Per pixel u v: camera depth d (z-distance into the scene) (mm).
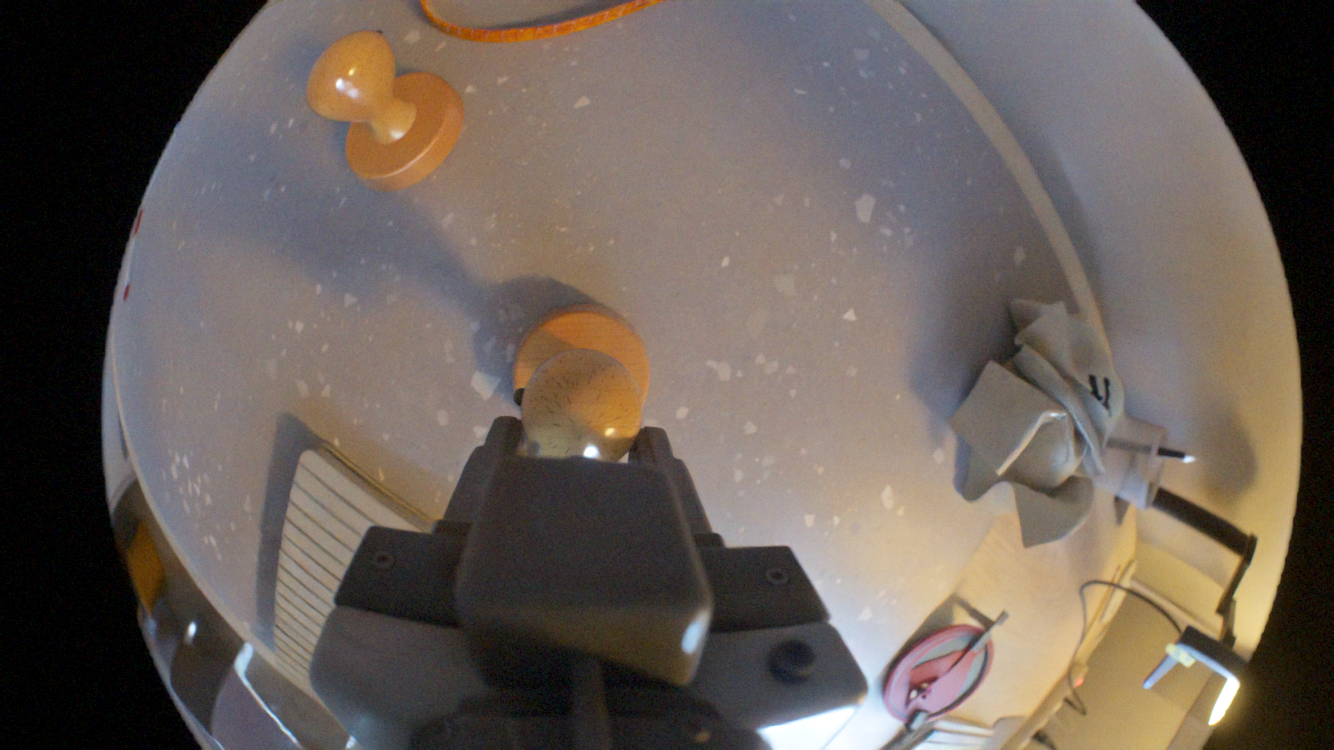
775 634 57
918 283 218
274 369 137
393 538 57
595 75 150
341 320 145
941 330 229
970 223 219
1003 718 471
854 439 228
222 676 367
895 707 298
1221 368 164
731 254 188
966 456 259
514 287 167
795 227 192
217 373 120
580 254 171
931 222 212
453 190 148
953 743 378
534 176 157
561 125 154
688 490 105
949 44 201
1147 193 155
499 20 127
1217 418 198
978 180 215
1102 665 638
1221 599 177
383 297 150
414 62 121
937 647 292
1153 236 180
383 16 99
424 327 159
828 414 220
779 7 158
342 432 156
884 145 193
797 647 51
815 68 173
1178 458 222
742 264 190
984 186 217
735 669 50
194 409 114
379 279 148
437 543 60
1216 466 224
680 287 186
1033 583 352
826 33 168
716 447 207
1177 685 150
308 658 153
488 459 99
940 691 295
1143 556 568
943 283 223
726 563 71
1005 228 229
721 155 175
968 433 231
